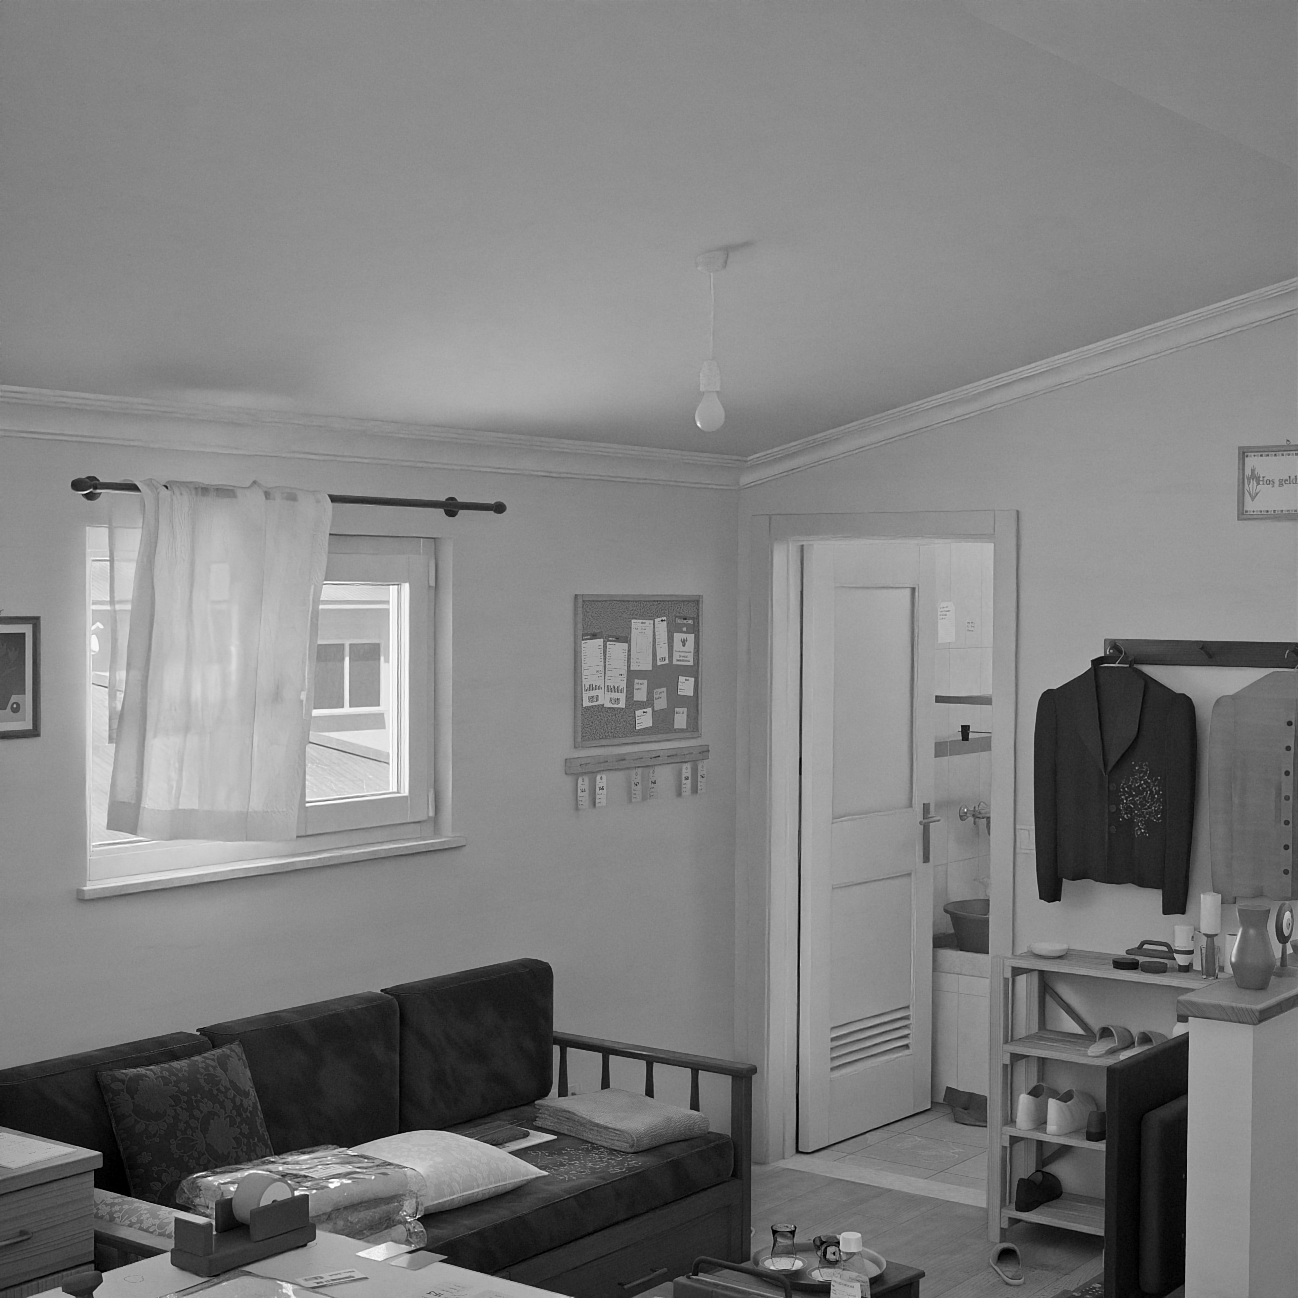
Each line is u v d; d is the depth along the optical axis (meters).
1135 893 5.842
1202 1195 3.181
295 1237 2.874
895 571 7.025
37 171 3.204
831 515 6.394
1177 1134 3.447
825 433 6.297
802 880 6.692
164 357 4.293
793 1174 6.481
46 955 4.521
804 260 4.450
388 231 3.777
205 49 2.887
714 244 4.219
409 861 5.436
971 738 7.907
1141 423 5.804
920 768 7.180
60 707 4.536
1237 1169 3.147
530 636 5.810
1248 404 5.620
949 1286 5.444
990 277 4.869
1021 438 6.024
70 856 4.566
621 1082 6.193
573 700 5.970
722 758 6.580
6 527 4.414
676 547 6.356
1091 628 5.906
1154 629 5.793
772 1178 6.436
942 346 5.473
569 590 5.944
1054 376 5.934
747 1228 5.316
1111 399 5.856
